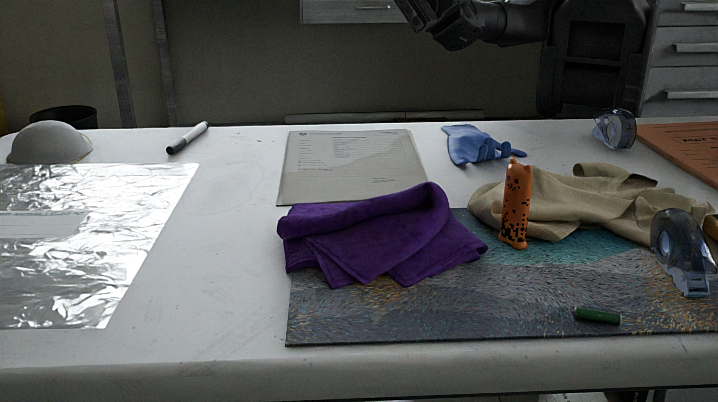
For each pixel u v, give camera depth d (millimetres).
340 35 2836
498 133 1140
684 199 845
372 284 684
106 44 2802
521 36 1362
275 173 977
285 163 1009
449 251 707
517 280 690
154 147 1085
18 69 2829
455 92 2972
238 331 617
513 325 617
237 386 572
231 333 614
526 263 722
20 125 2936
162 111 2941
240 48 2838
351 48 2863
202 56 2845
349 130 1160
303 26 2812
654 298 657
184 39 2810
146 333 615
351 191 904
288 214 777
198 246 770
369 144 1081
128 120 2245
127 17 2759
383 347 593
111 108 2924
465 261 722
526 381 587
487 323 620
